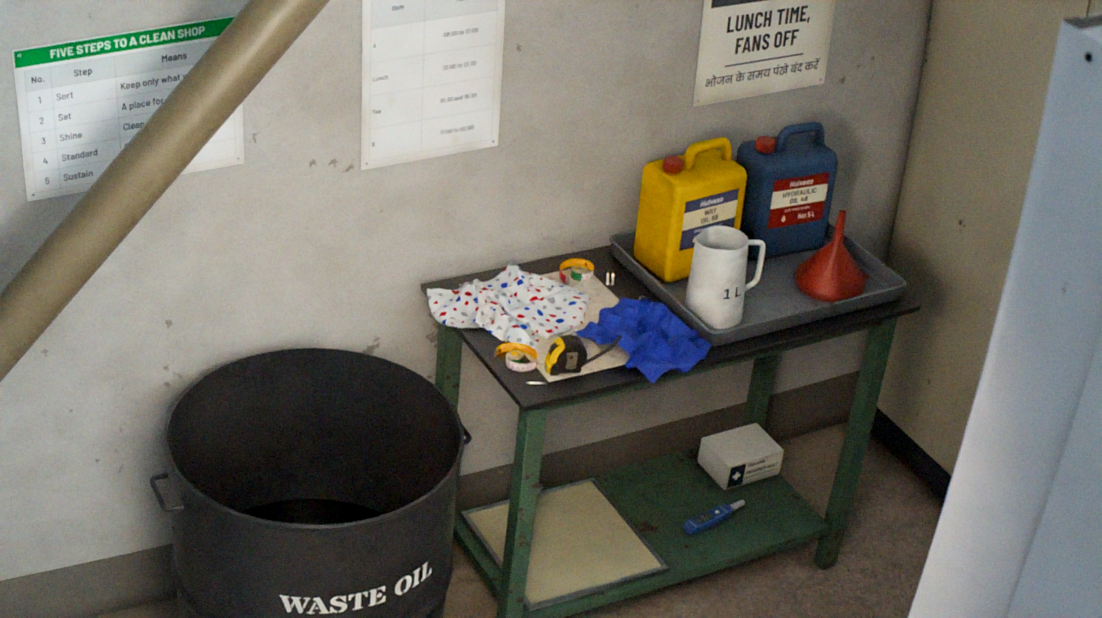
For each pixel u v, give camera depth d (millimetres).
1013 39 2926
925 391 3424
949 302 3290
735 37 3074
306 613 2772
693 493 3385
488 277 3136
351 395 3167
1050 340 1495
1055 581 1515
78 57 2739
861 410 3066
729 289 2861
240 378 3140
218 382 3110
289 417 3221
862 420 3074
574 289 3051
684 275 3051
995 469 1615
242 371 3135
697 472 3448
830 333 2874
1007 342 1568
